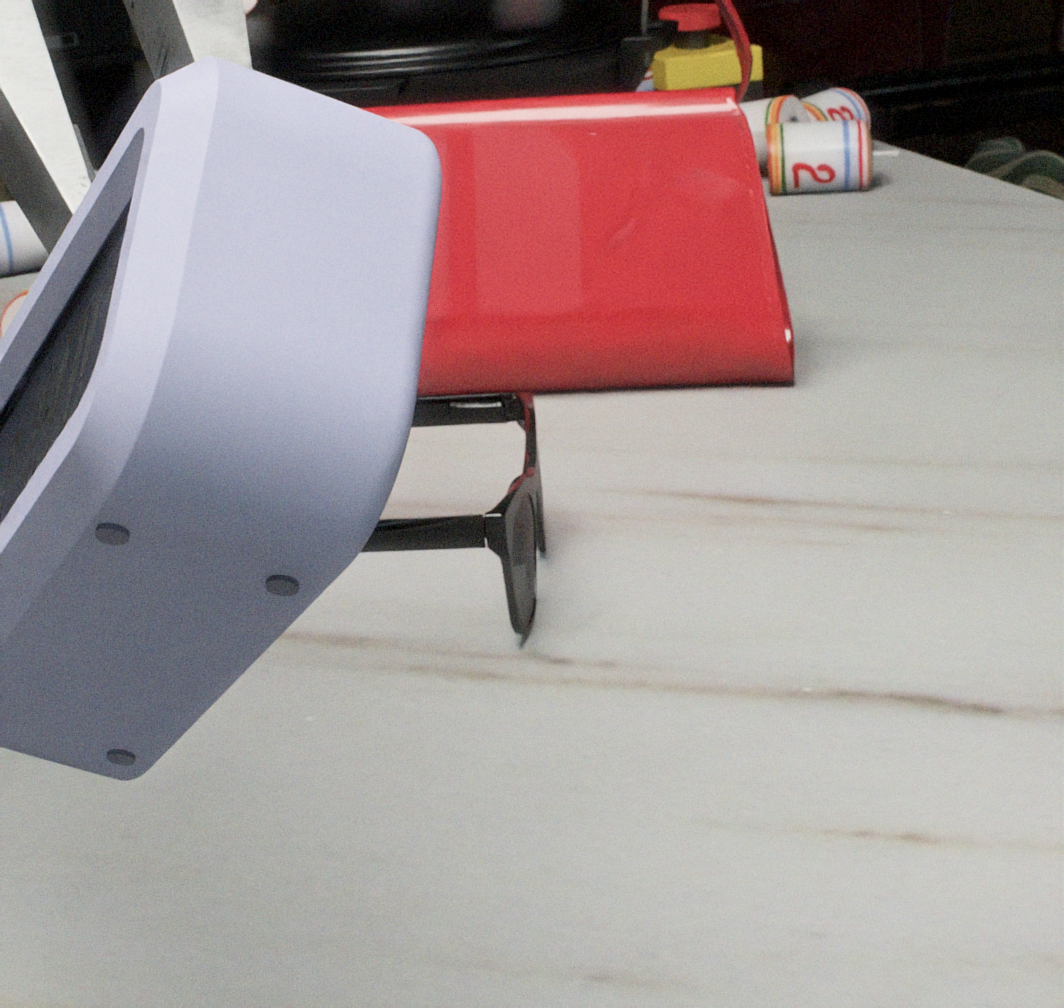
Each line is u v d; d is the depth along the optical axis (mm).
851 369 1067
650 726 736
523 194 1037
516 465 978
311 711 766
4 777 736
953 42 6353
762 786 692
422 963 613
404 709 762
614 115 1029
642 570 859
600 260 1037
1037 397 1009
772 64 4462
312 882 658
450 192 1041
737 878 642
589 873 651
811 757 707
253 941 630
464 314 1046
